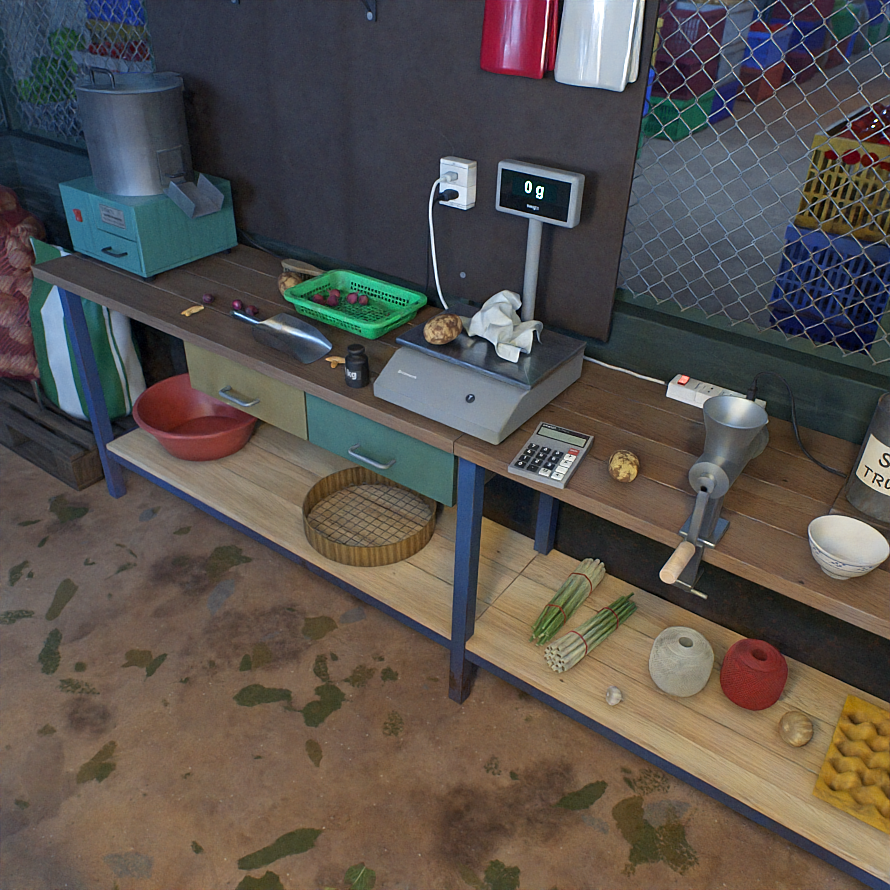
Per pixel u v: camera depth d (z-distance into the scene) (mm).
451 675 1953
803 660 1908
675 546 1321
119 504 2598
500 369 1536
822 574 1239
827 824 1520
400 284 2123
